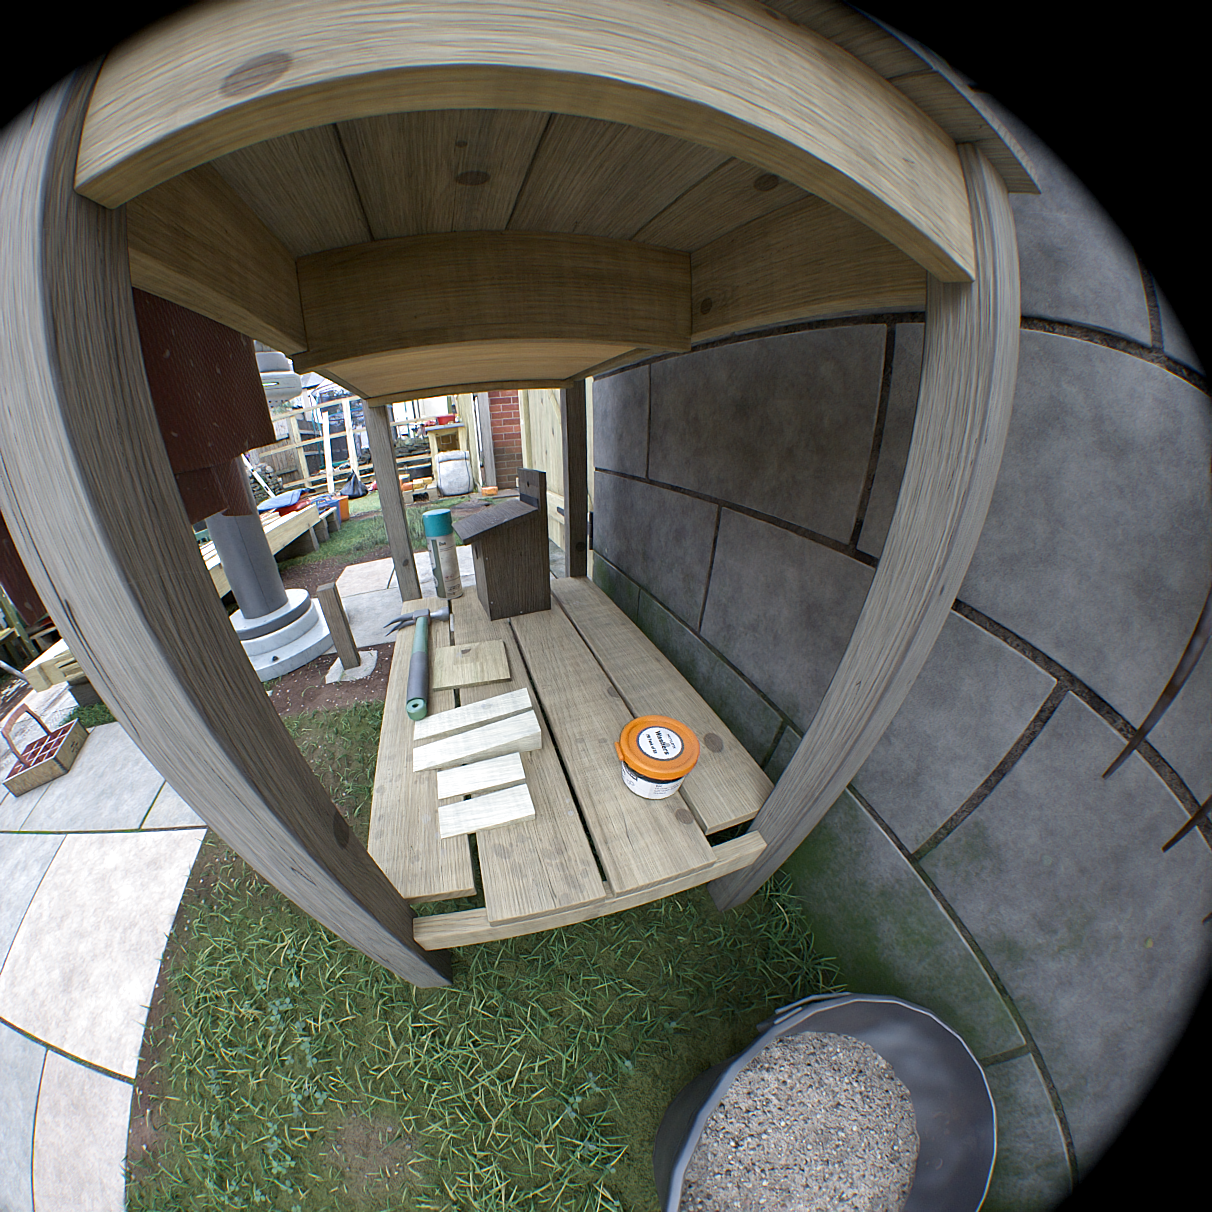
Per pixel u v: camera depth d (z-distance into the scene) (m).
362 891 0.219
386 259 0.213
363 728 0.808
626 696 0.521
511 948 0.429
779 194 0.111
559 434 1.194
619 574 0.866
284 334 0.198
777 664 0.419
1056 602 0.105
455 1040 0.325
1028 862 0.122
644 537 0.705
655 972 0.382
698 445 0.467
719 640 0.536
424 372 0.450
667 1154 0.155
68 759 0.712
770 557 0.395
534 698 0.533
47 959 0.299
